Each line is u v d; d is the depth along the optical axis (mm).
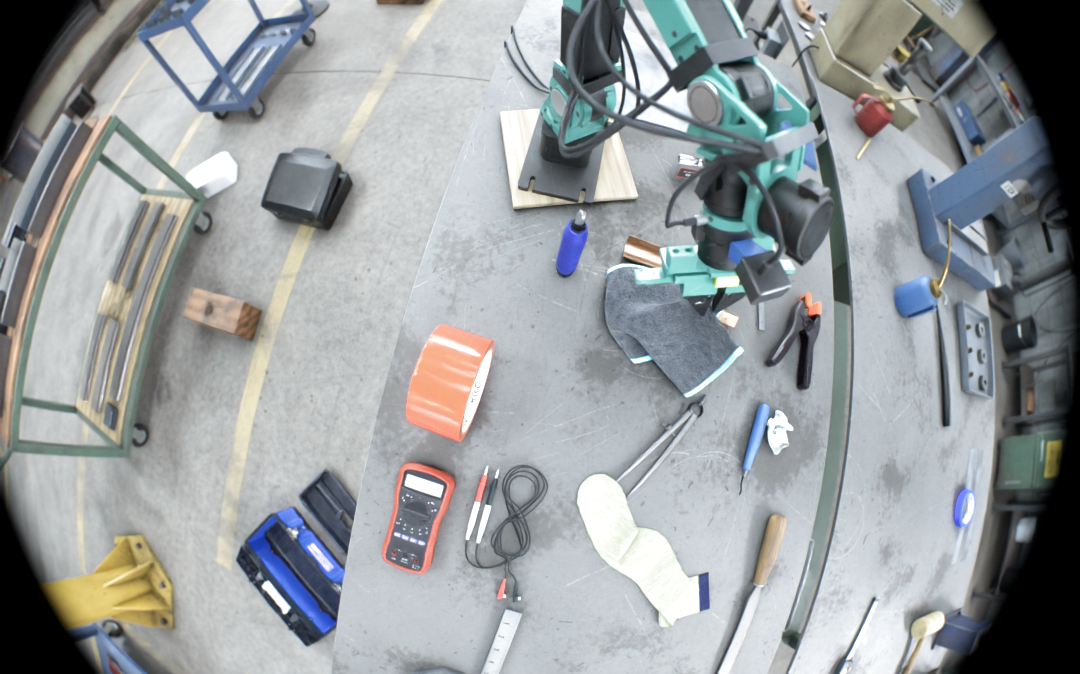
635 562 494
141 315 1237
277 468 1318
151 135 1752
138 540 1134
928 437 546
